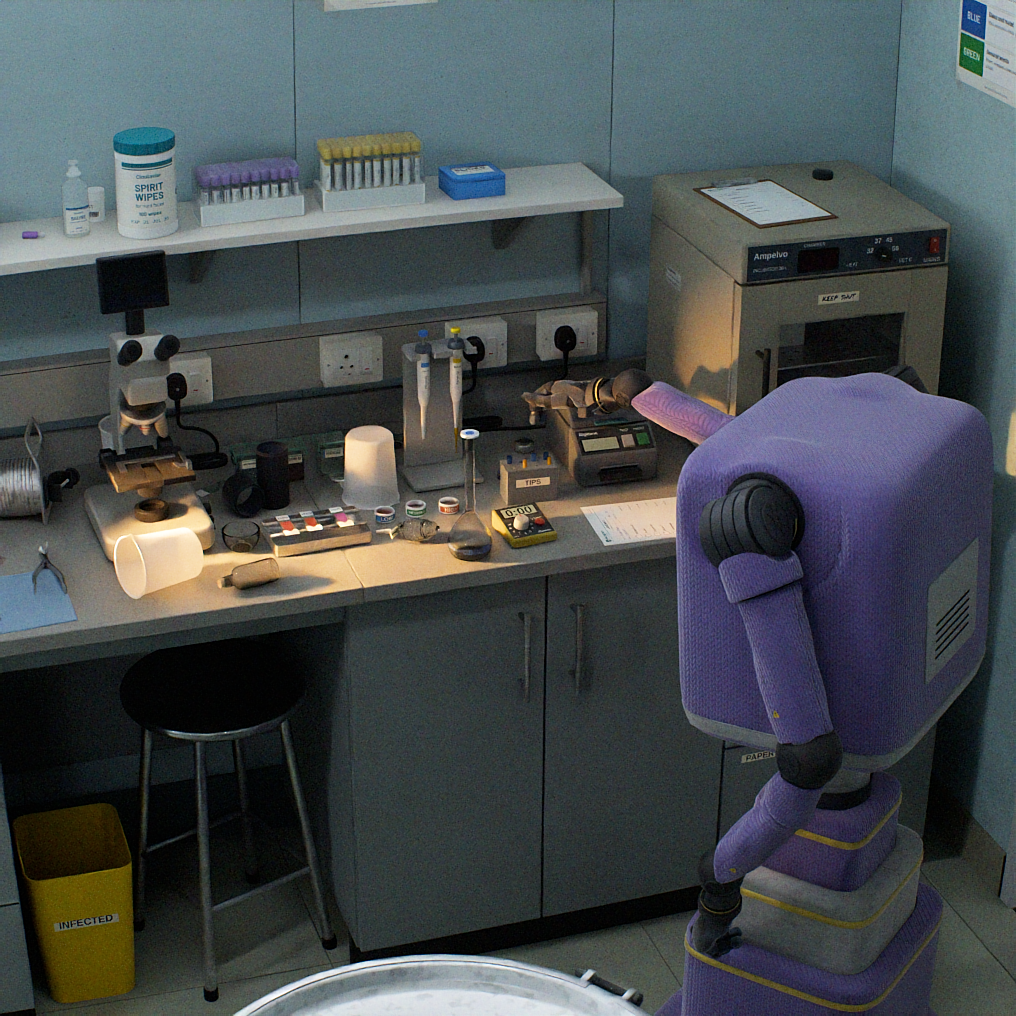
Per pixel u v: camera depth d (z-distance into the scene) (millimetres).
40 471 3666
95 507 3674
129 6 3635
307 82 3804
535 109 3973
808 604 2962
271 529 3704
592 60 3971
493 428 4091
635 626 3791
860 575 2903
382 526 3729
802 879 3292
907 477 2918
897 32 4157
